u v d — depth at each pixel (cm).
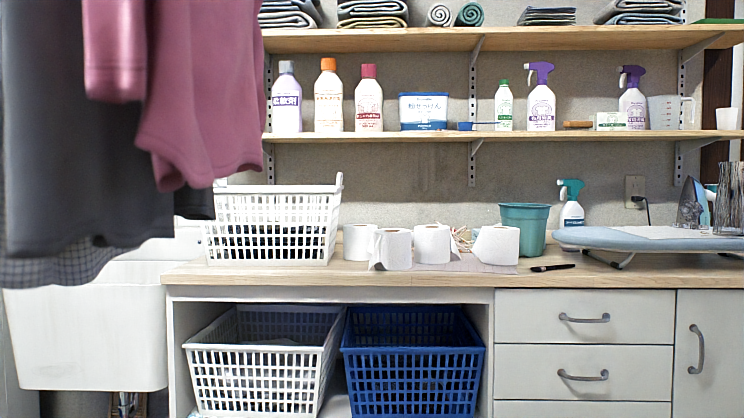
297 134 161.5
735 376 129.8
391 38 163.7
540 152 184.2
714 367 129.9
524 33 158.1
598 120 162.9
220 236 142.9
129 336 149.3
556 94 182.7
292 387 142.1
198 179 53.6
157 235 67.8
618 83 181.6
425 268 139.2
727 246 130.1
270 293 135.4
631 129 172.4
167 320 137.1
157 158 49.4
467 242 167.3
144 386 151.2
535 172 184.8
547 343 132.3
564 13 161.0
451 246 147.6
